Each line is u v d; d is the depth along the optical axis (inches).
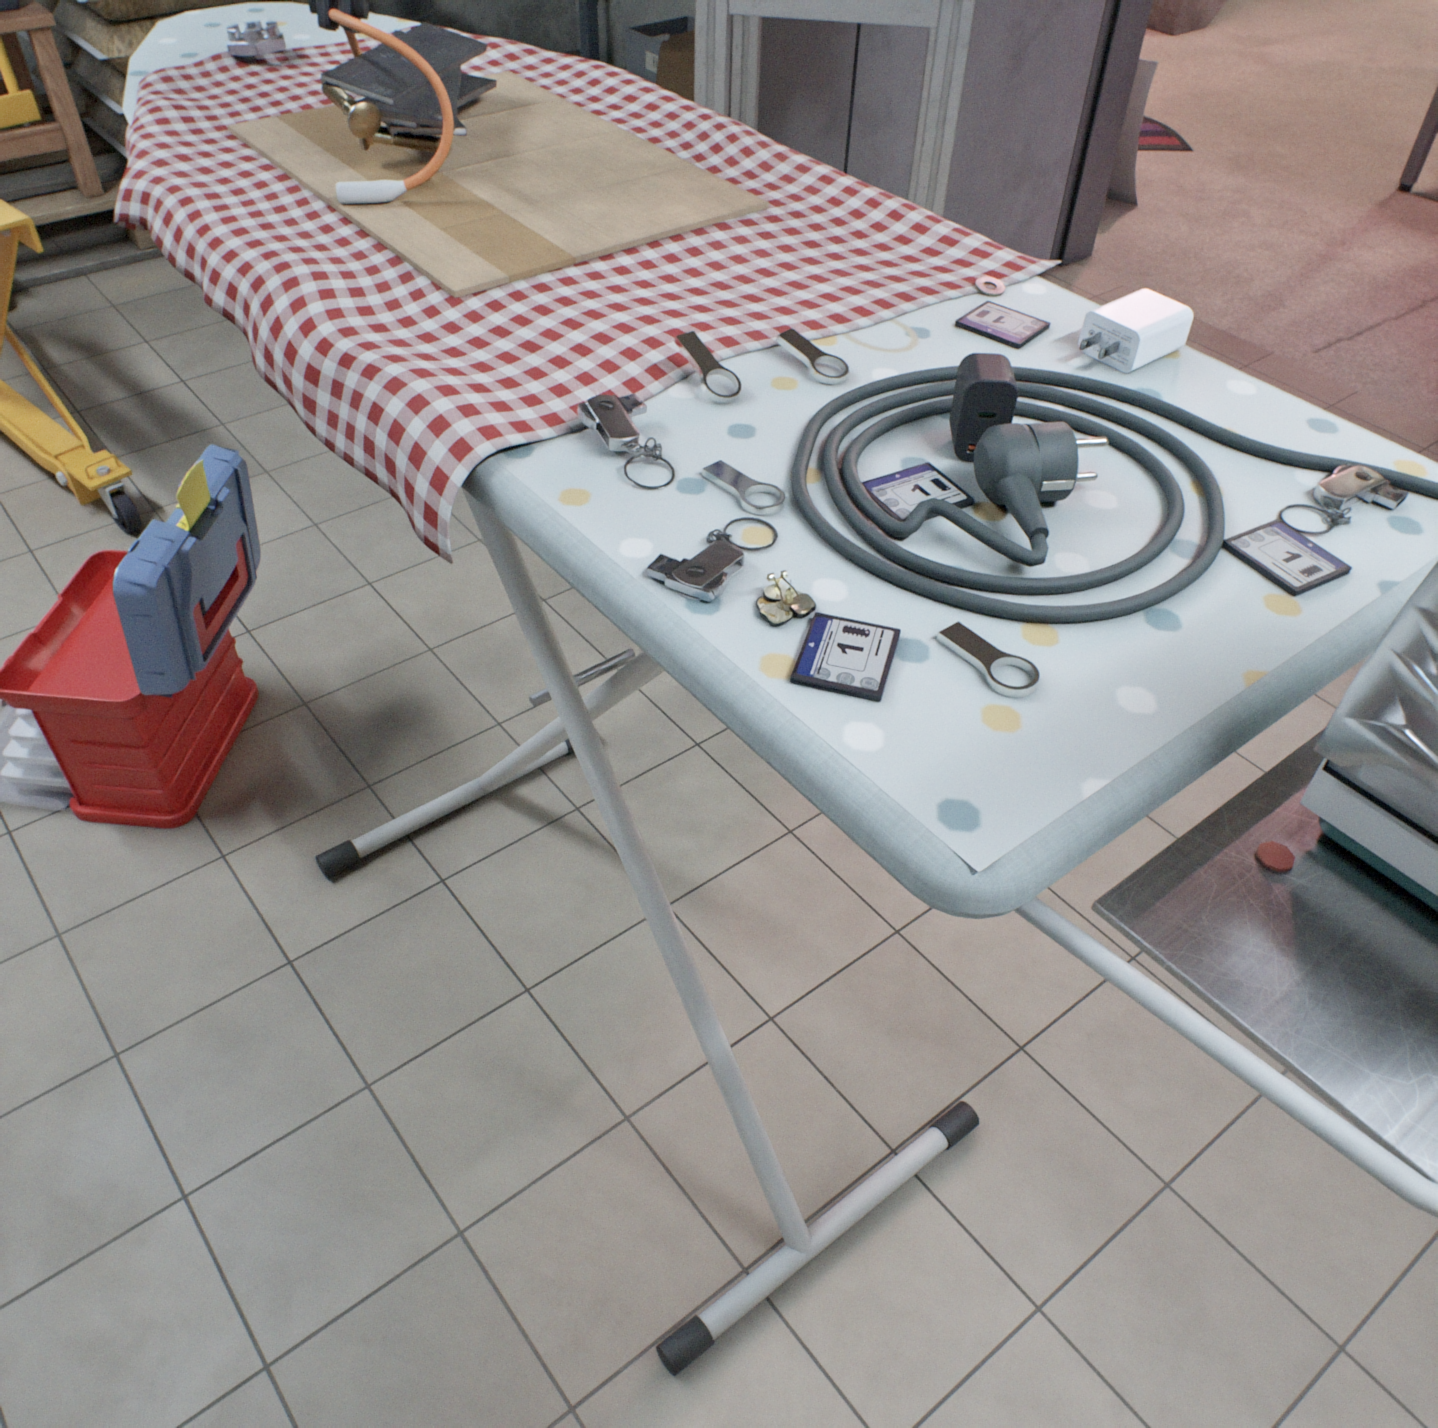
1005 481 21.40
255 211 30.69
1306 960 16.24
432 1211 47.60
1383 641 15.17
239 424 89.02
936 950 57.17
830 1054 53.06
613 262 29.38
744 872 60.22
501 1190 48.29
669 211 31.29
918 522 21.24
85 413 89.52
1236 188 128.32
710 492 22.40
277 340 26.89
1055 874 16.68
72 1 104.09
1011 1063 52.99
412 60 29.42
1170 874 17.24
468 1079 51.72
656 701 68.94
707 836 61.83
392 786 63.70
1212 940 16.44
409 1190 48.18
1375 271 114.07
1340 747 16.32
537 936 57.12
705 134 35.50
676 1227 47.42
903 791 17.12
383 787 63.63
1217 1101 51.95
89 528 79.30
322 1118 50.27
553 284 28.42
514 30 150.37
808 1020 54.26
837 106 84.96
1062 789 17.24
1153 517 22.22
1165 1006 15.75
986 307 27.94
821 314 27.63
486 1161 49.13
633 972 55.82
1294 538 21.62
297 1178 48.41
